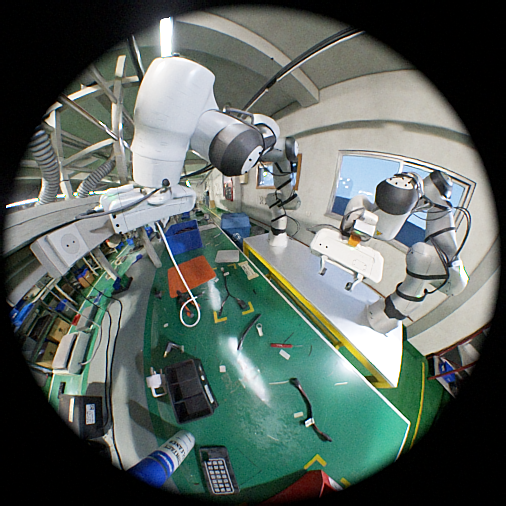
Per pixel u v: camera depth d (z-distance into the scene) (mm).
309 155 1160
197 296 396
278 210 629
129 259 593
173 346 211
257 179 2562
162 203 151
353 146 570
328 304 340
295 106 724
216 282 495
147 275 478
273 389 148
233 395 134
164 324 277
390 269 666
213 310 367
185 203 204
